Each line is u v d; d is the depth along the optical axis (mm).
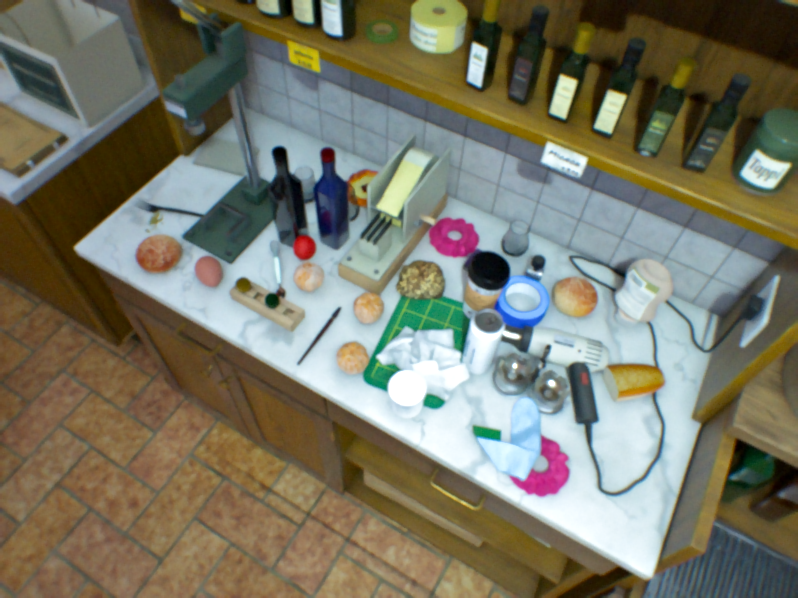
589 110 1008
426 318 1330
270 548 1897
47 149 1574
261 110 1692
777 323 984
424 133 1431
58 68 1491
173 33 1367
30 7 1630
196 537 1907
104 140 1694
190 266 1393
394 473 1616
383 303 1305
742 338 1103
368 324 1320
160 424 2116
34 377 2201
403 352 1227
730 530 1264
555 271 1419
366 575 1862
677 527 1057
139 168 1861
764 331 1030
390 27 1105
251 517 1948
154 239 1375
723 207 895
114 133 1714
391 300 1358
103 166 1732
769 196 908
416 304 1350
